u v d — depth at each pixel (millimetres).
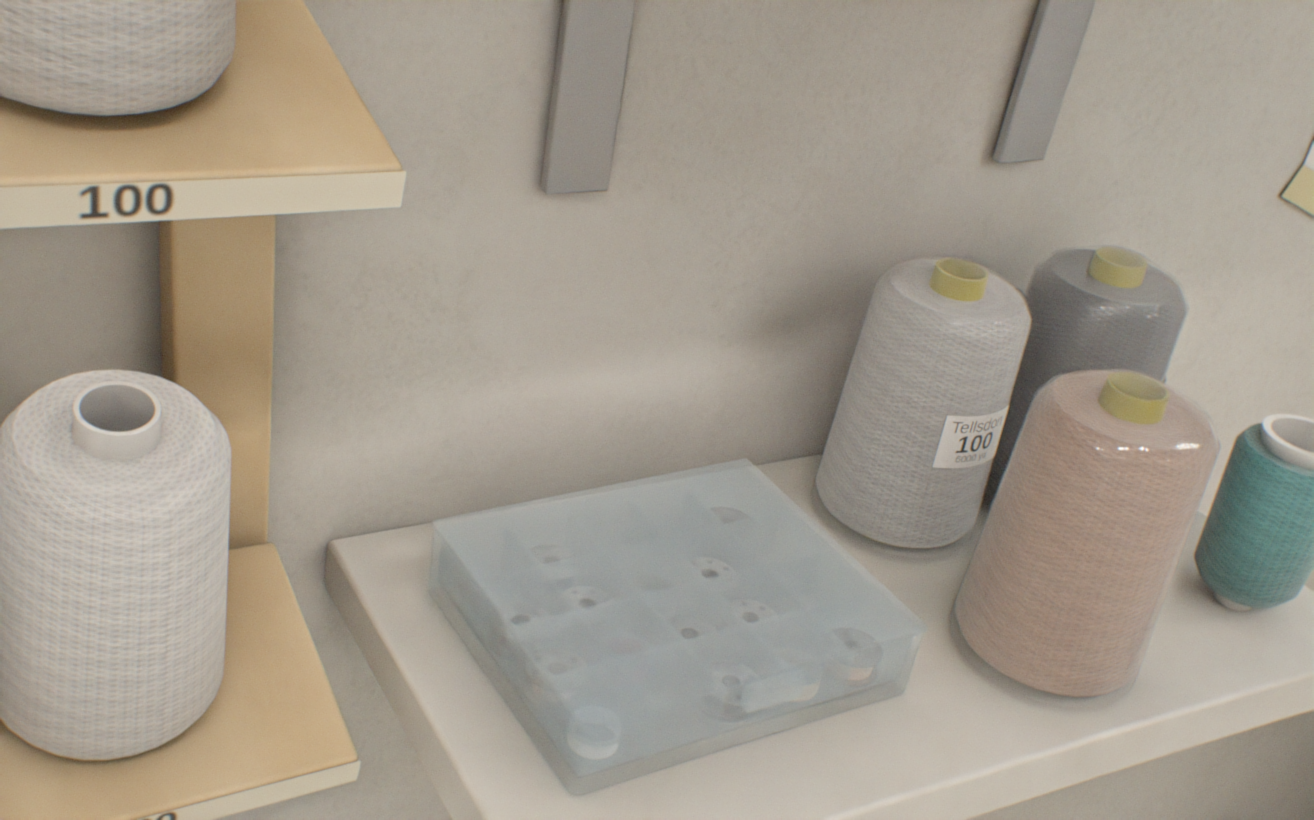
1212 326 721
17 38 301
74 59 304
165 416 375
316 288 474
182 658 396
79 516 351
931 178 580
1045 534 481
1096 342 560
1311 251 727
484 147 477
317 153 336
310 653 458
